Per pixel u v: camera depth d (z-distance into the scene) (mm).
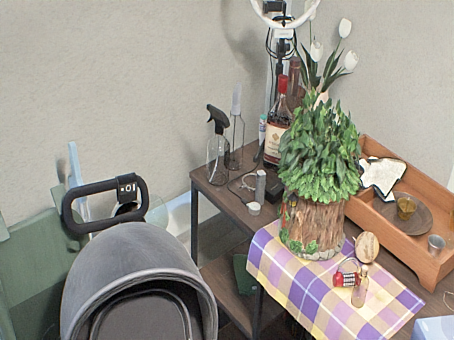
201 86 2150
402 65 1921
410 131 1980
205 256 2423
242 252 2121
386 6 1896
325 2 2092
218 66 2171
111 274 1290
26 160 1738
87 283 1329
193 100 2150
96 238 1444
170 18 1909
